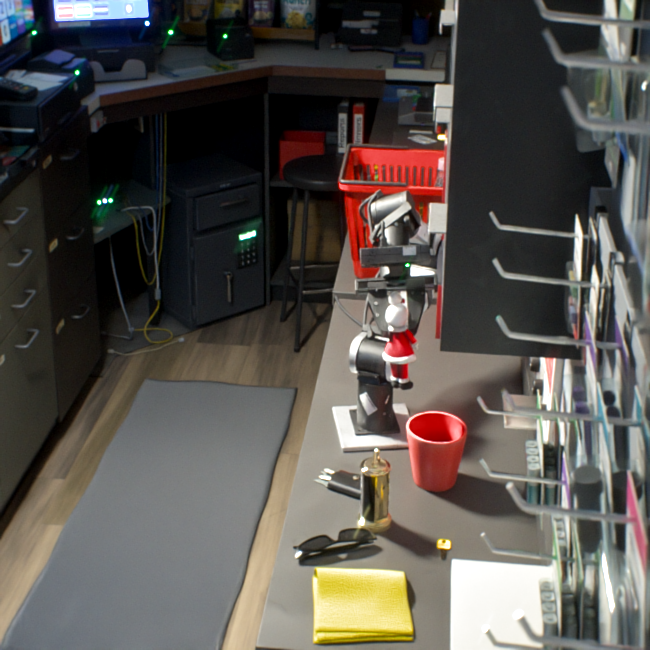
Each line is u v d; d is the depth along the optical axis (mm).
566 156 1384
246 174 4803
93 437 4056
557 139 1378
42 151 3617
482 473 2098
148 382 4398
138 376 4462
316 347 4713
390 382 2173
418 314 2026
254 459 3928
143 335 4772
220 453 3967
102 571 3380
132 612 3220
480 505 2008
